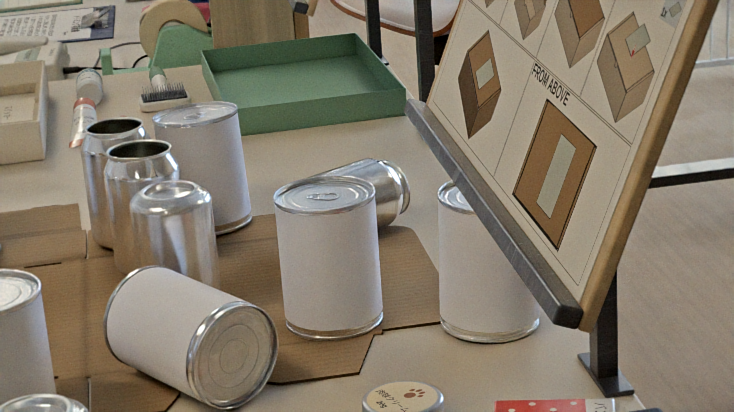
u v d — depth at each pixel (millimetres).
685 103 4471
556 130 862
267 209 1547
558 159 848
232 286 1362
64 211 1573
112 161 1359
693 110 4404
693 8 734
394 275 1361
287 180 1625
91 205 1449
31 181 1679
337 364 1204
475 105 1008
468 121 1014
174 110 1511
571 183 823
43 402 935
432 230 1464
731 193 3767
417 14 1680
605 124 799
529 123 905
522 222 877
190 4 2144
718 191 3786
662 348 3006
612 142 785
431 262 1383
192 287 1162
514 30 970
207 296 1145
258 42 2122
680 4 747
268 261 1411
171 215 1235
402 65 5061
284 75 2000
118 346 1180
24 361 1085
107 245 1453
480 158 973
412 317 1276
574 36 870
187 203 1241
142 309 1160
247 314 1141
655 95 749
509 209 902
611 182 774
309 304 1237
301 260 1226
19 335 1078
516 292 1212
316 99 1782
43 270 1427
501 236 865
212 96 1934
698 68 4799
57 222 1544
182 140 1448
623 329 3097
